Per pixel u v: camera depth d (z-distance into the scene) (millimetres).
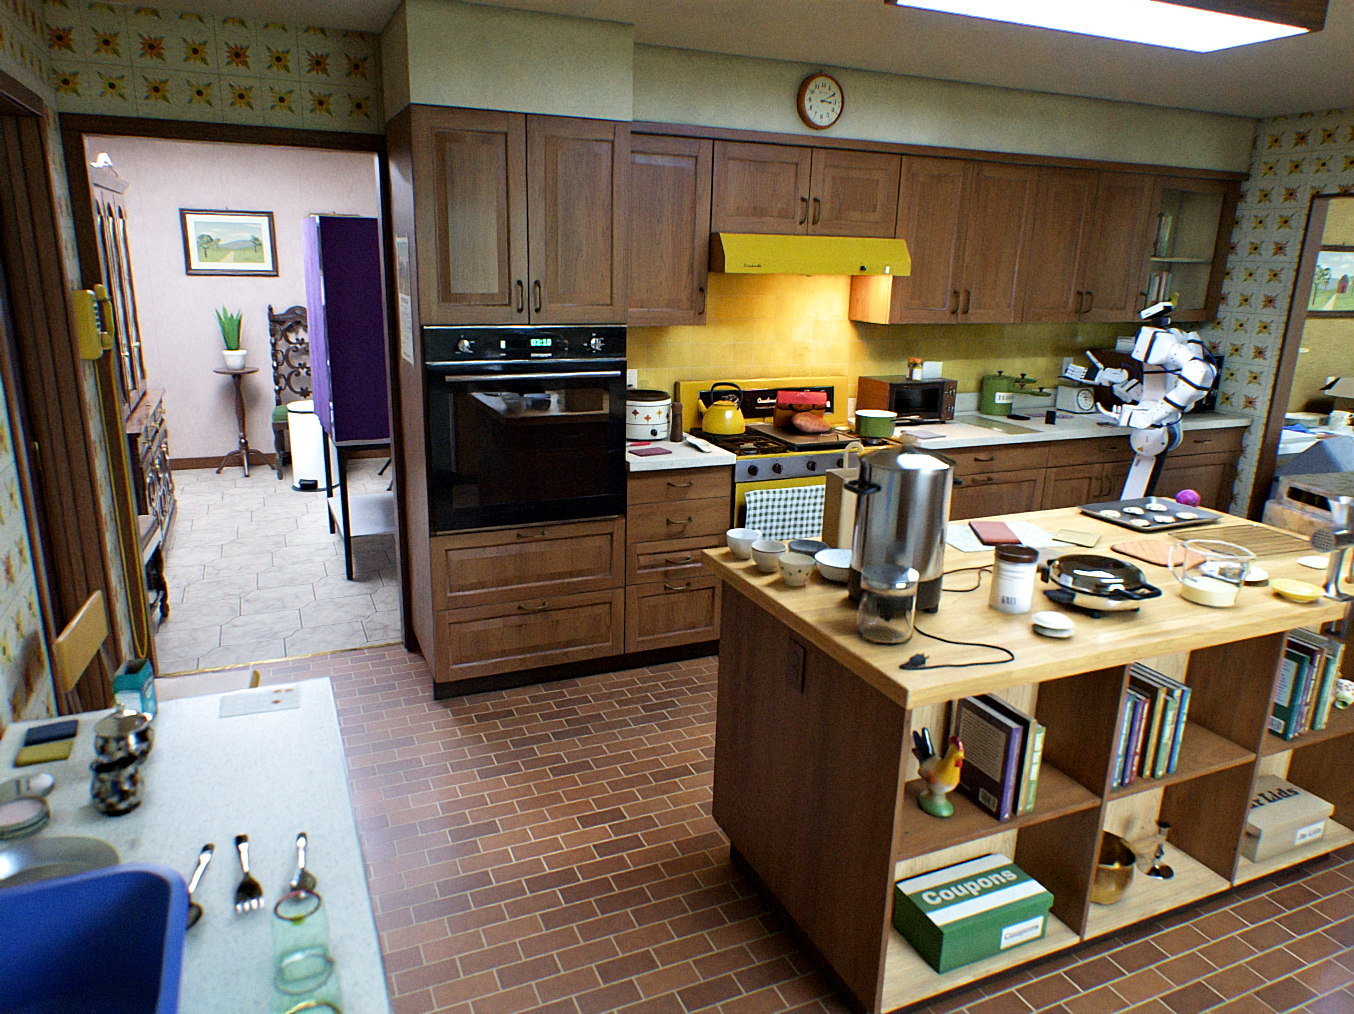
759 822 2438
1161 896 2399
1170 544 2646
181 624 4229
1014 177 4313
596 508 3552
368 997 1192
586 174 3237
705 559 2510
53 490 2989
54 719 1858
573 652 3700
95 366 3160
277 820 1552
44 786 1612
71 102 3088
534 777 3079
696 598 3871
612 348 3426
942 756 2227
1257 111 4602
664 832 2805
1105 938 2401
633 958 2303
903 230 4143
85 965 1184
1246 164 4852
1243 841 2565
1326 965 2339
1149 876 2476
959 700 2137
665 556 3762
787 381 4404
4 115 2688
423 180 3028
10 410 2114
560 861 2660
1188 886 2440
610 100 3194
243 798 1611
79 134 3108
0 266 2748
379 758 3169
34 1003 1164
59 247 2835
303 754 1754
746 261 3725
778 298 4331
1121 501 3074
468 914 2439
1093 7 2512
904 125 3977
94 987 1190
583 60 3124
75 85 3080
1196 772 2279
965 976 2114
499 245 3182
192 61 3193
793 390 4418
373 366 4601
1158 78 3850
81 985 1185
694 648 4013
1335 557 2266
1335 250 5812
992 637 1989
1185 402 3941
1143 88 4077
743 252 3723
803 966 2291
